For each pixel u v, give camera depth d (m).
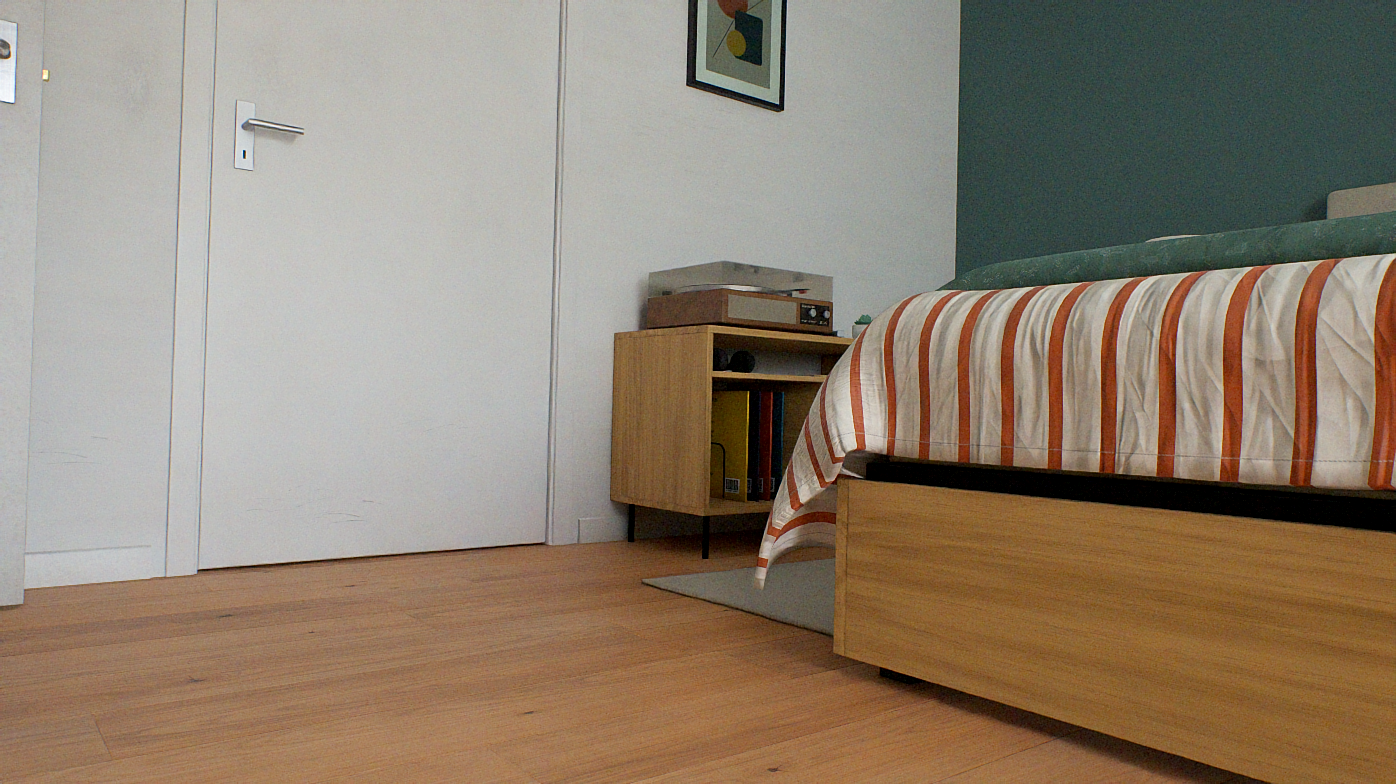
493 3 2.601
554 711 1.244
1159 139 3.221
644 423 2.691
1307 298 0.965
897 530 1.368
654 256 2.925
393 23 2.428
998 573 1.235
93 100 2.014
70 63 1.989
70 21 1.989
